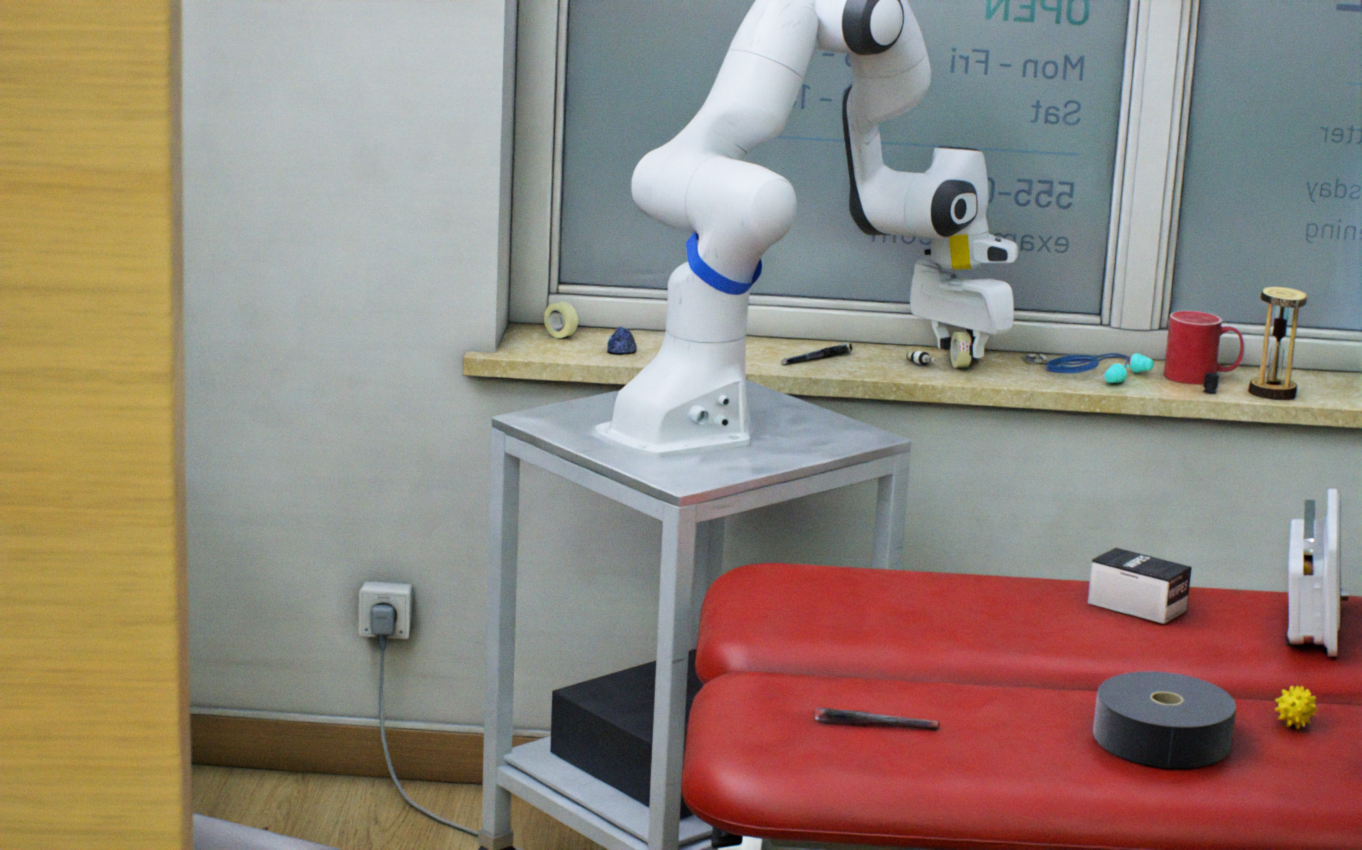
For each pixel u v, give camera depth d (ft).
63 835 3.613
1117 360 13.118
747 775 8.875
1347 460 12.673
